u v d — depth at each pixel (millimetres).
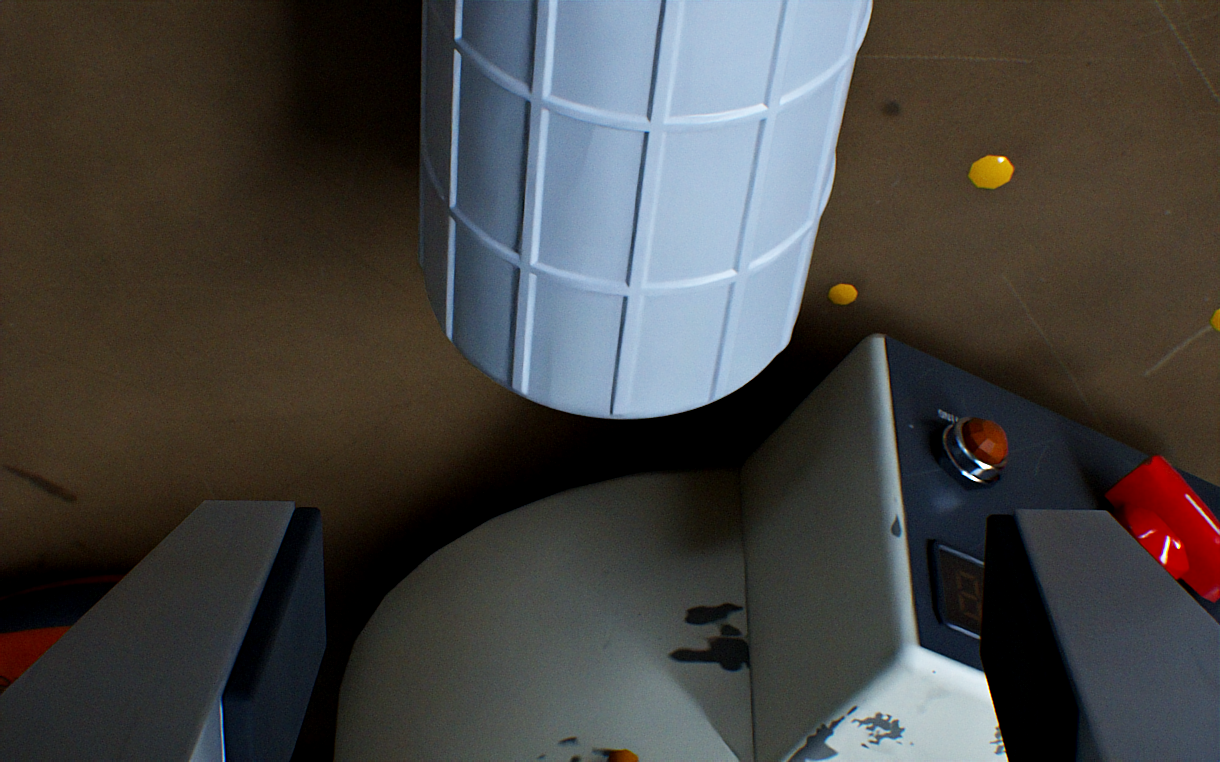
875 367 477
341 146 469
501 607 505
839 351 507
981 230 483
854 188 475
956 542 455
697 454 529
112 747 148
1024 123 464
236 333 504
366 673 535
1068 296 496
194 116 463
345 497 540
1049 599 169
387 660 526
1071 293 495
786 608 471
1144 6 444
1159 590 170
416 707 506
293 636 173
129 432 525
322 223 483
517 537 515
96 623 165
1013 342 505
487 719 488
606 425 523
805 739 449
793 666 461
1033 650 162
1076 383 513
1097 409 519
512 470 533
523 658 493
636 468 523
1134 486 480
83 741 149
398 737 507
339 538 550
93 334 505
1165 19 446
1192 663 159
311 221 482
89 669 159
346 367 511
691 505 505
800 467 487
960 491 465
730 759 463
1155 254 487
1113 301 497
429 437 526
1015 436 485
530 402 518
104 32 450
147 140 468
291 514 185
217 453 530
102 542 551
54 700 154
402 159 471
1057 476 485
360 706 532
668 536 501
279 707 167
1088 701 154
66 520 546
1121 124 464
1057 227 482
